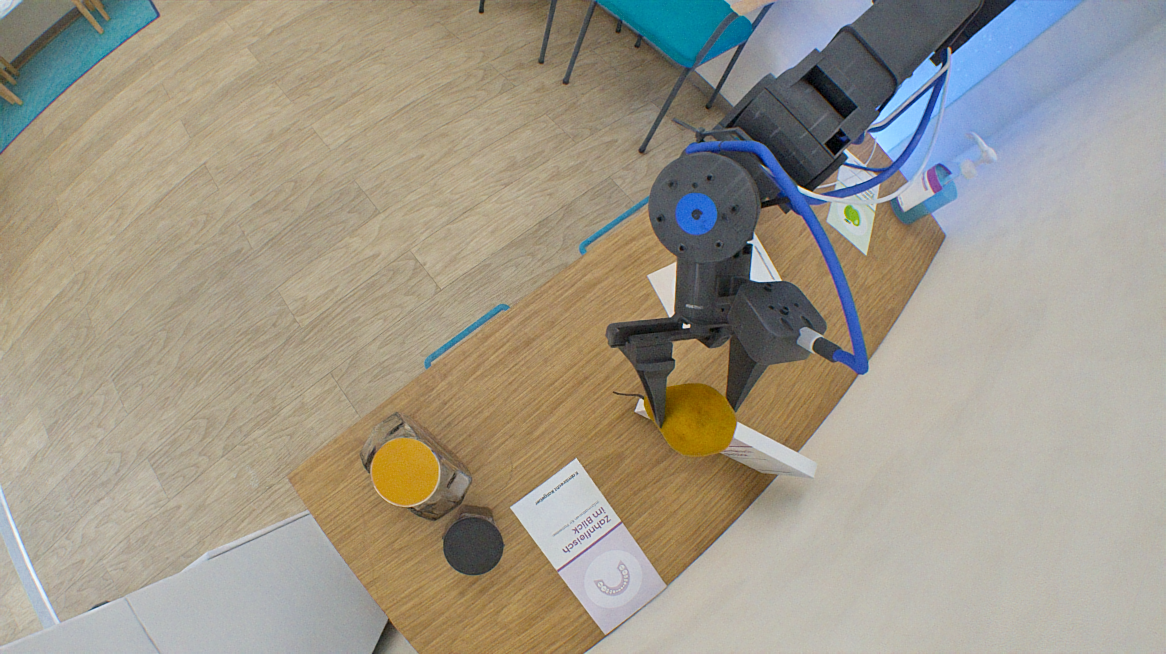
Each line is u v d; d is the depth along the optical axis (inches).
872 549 10.49
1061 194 11.57
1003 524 6.69
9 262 55.43
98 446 49.85
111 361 52.07
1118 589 2.99
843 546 11.75
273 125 58.72
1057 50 15.13
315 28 62.87
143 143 58.94
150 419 50.65
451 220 55.41
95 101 61.63
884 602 8.52
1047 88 17.82
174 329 52.88
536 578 18.38
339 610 33.21
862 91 6.87
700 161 7.63
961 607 6.26
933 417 12.36
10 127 61.78
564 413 19.72
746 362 12.44
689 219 8.28
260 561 28.40
